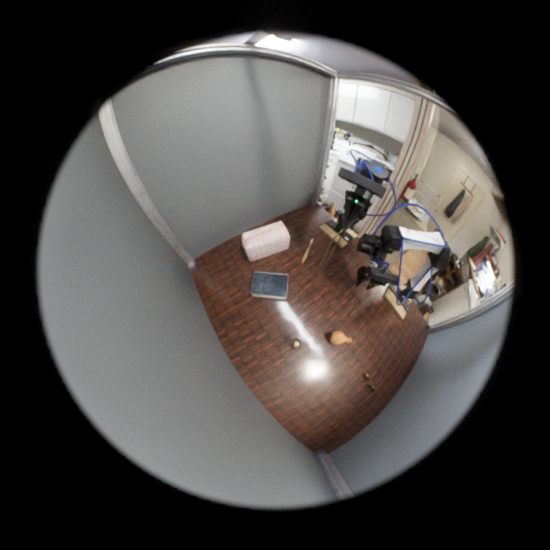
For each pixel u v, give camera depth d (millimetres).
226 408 198
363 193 264
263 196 662
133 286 173
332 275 638
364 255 700
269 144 428
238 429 155
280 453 133
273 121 334
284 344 489
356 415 289
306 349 476
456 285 961
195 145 282
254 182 562
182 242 566
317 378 412
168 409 81
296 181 692
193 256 677
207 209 531
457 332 185
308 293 595
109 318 84
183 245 582
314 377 415
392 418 176
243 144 378
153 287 250
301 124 385
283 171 591
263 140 399
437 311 893
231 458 62
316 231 785
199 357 277
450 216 951
